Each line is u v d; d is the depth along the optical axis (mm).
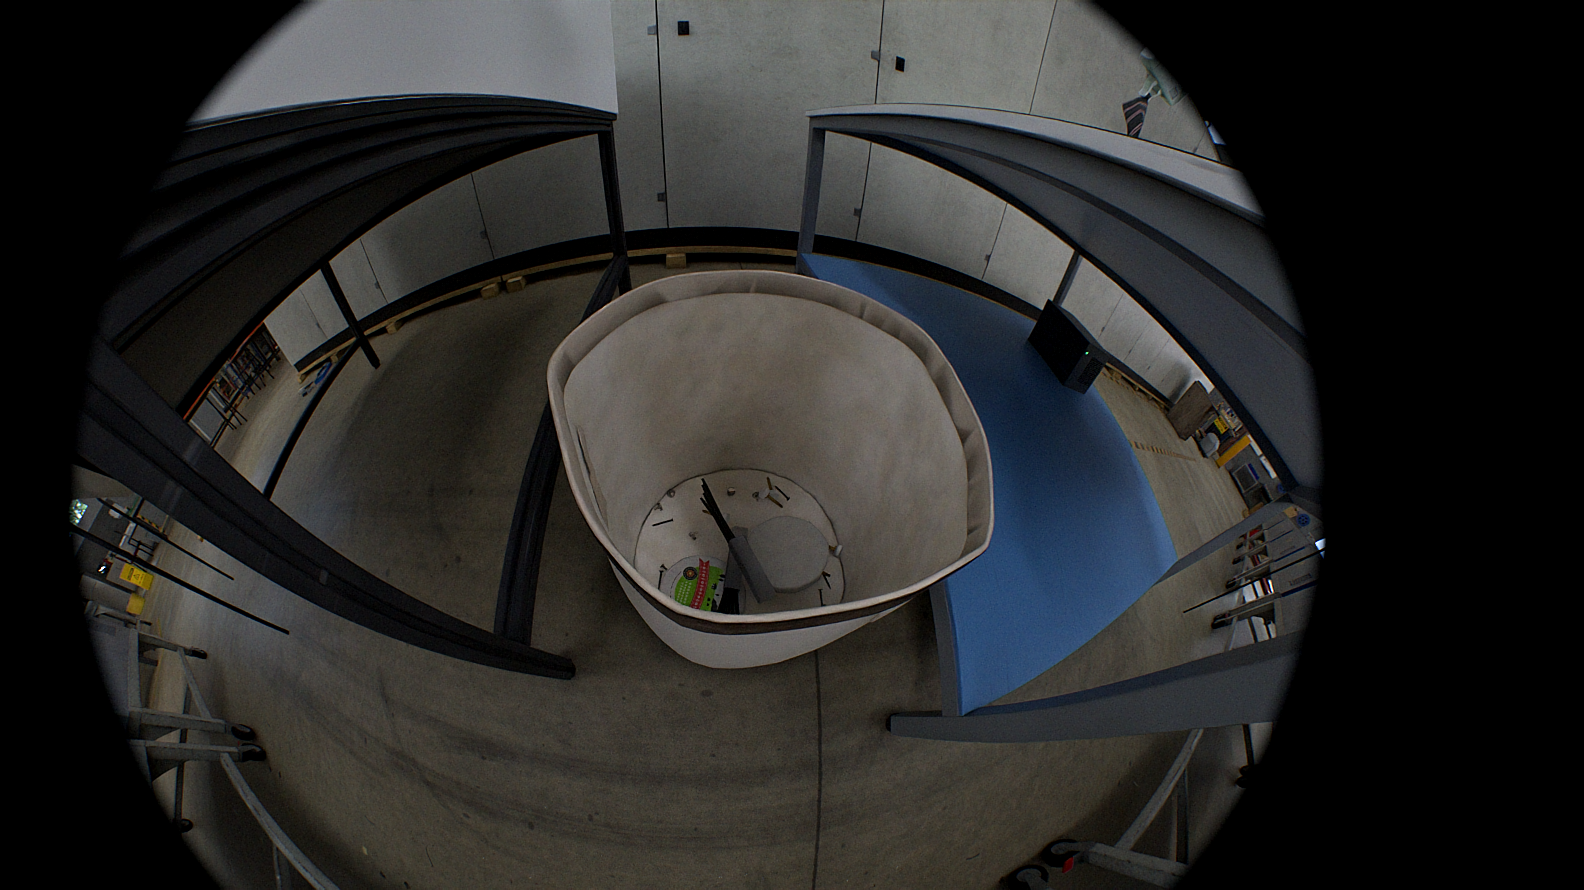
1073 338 534
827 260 886
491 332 1121
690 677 529
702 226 1161
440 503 714
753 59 468
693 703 504
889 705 472
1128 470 455
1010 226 810
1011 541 388
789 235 1194
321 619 501
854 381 451
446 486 740
